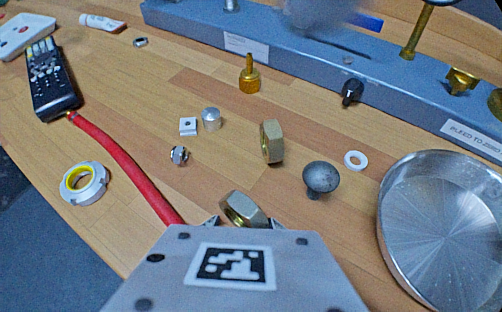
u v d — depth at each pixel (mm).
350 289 89
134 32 439
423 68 292
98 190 243
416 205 221
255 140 286
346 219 229
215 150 279
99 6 522
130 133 298
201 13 384
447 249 196
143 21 462
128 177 263
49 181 263
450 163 223
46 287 1006
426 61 300
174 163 271
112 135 298
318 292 87
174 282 90
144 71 368
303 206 238
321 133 288
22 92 359
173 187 254
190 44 404
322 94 326
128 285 86
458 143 268
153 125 304
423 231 207
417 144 275
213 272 97
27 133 307
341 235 221
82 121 292
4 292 978
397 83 275
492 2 329
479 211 213
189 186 254
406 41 399
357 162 264
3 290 983
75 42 434
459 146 272
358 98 310
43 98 304
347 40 328
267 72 355
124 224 233
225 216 227
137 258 215
